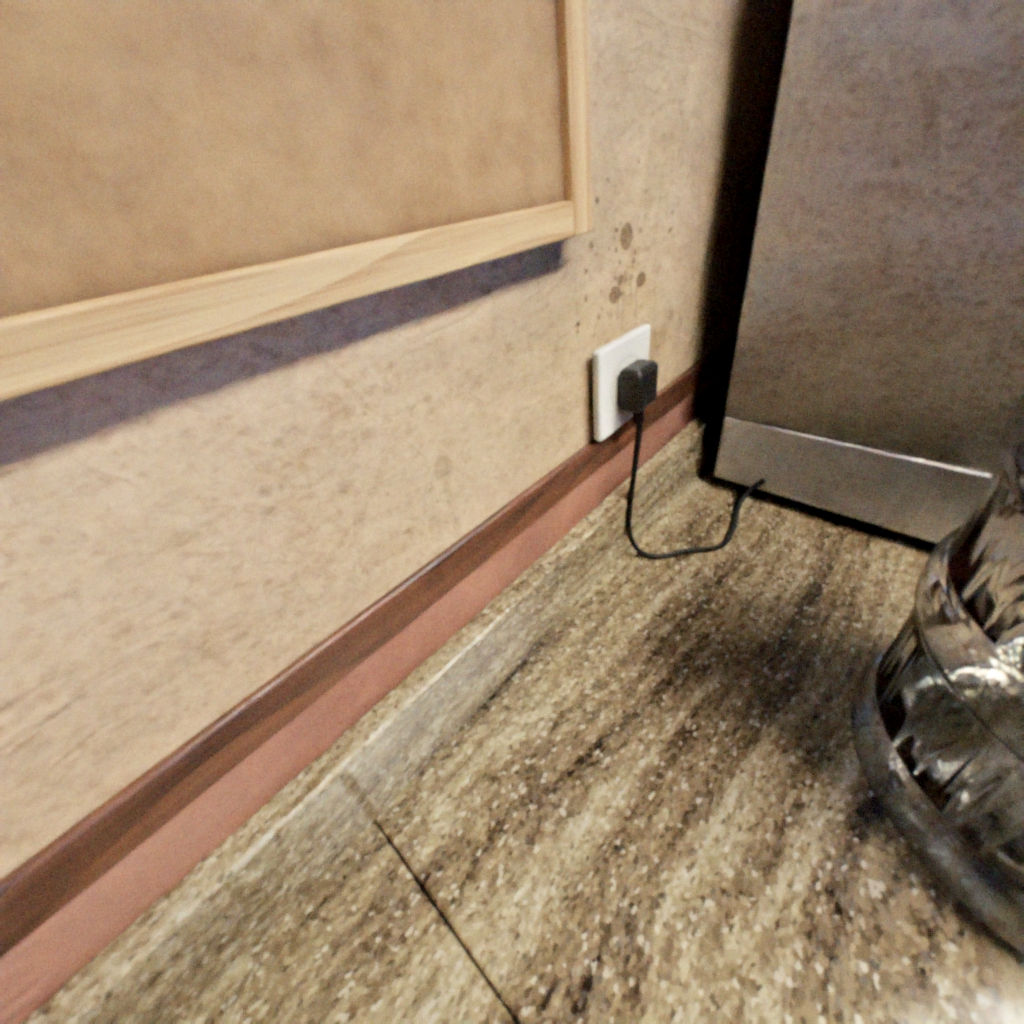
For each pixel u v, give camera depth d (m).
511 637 0.379
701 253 0.466
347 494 0.248
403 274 0.206
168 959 0.228
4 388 0.128
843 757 0.319
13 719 0.172
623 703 0.370
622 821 0.304
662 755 0.334
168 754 0.219
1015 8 0.272
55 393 0.152
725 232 0.492
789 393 0.467
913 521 0.447
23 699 0.172
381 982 0.255
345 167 0.180
